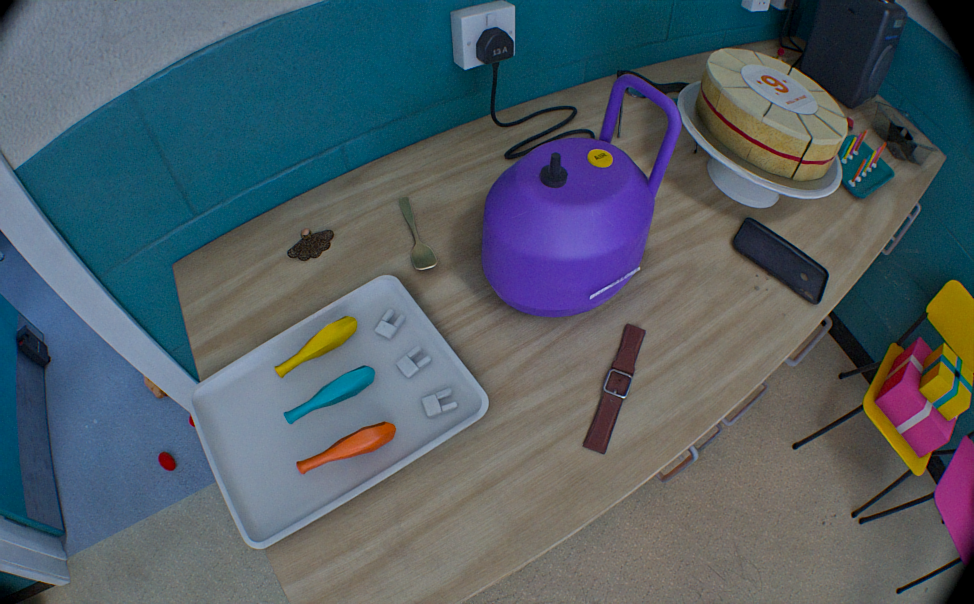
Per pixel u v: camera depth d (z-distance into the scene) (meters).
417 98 0.671
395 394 0.511
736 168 0.543
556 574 1.150
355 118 0.641
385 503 0.453
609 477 0.456
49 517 1.108
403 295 0.562
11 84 0.301
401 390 0.513
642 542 1.176
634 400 0.498
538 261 0.467
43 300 1.725
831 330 1.455
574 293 0.503
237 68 0.486
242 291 0.595
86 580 1.085
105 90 0.396
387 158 0.713
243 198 0.633
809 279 0.566
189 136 0.513
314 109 0.594
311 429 0.492
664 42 0.829
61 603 1.020
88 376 1.502
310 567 0.418
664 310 0.554
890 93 0.849
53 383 1.487
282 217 0.661
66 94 0.363
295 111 0.580
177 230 0.601
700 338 0.532
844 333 1.398
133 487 1.279
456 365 0.513
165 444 1.363
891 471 1.169
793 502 1.179
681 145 0.715
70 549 1.136
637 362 0.521
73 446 1.346
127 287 0.607
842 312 1.378
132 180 0.502
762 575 1.077
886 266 1.127
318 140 0.635
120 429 1.388
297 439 0.486
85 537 1.168
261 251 0.629
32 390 1.353
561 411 0.496
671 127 0.425
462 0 0.573
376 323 0.557
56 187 0.430
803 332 0.527
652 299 0.563
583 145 0.489
